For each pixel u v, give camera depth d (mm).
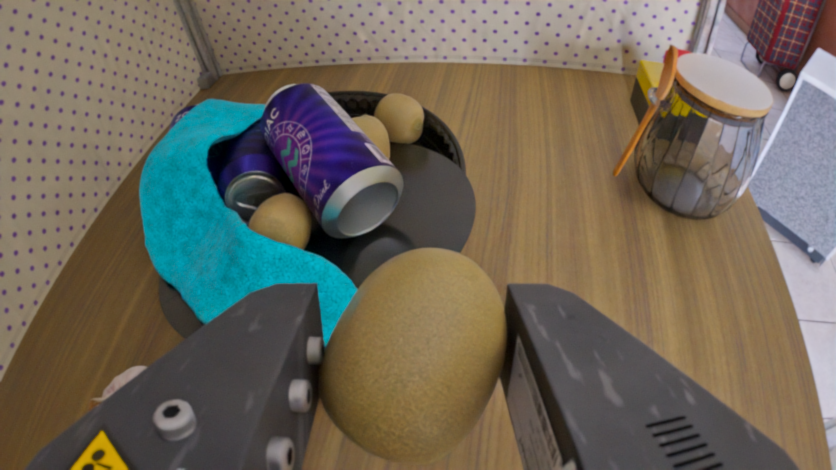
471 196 296
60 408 249
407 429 72
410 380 71
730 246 289
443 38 473
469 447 224
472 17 445
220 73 551
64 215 343
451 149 355
